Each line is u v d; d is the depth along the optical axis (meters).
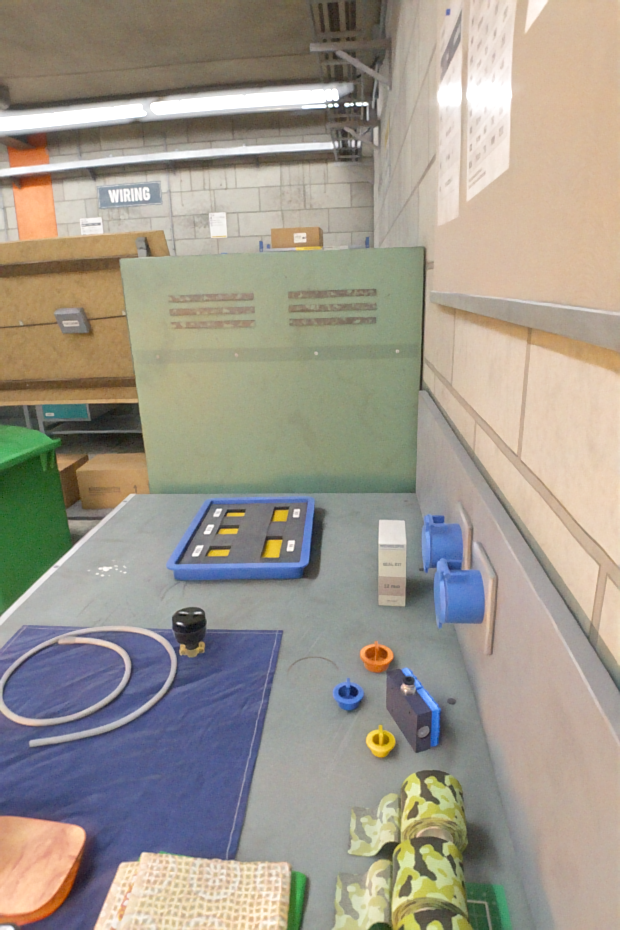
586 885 0.317
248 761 0.576
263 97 3.975
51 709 0.654
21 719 0.628
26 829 0.478
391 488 1.403
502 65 0.492
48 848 0.460
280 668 0.719
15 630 0.816
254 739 0.605
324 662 0.727
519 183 0.461
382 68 2.894
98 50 3.269
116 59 3.406
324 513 1.197
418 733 0.574
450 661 0.721
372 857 0.471
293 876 0.447
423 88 1.202
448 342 0.942
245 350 1.320
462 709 0.639
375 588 0.897
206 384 1.355
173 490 1.450
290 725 0.625
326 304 1.273
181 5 2.798
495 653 0.551
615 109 0.281
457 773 0.554
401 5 1.685
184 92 4.024
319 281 1.260
